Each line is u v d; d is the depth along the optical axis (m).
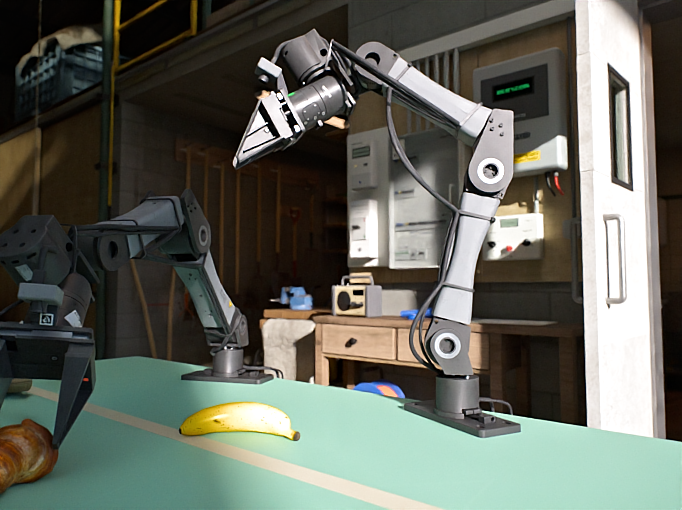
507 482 0.555
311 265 6.117
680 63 3.586
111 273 4.421
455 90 2.394
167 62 3.961
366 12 2.819
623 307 1.660
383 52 0.836
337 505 0.497
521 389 2.153
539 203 2.173
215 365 1.147
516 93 2.096
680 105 4.421
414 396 2.525
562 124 2.009
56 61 5.494
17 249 0.589
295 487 0.542
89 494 0.524
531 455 0.644
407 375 2.555
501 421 0.764
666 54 3.446
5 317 5.604
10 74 9.185
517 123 2.092
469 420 0.770
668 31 3.135
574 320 2.083
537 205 2.152
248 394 1.007
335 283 6.427
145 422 0.800
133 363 1.412
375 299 2.459
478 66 2.374
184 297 4.823
